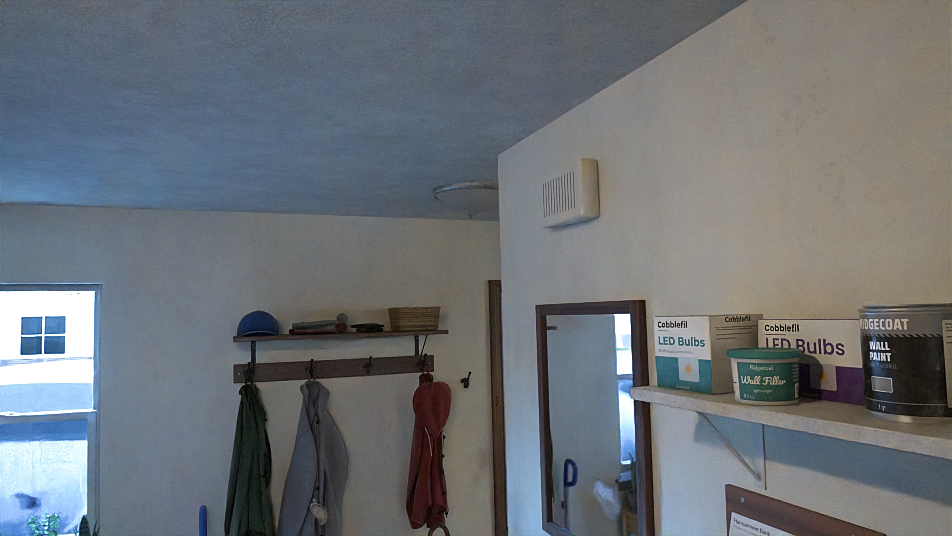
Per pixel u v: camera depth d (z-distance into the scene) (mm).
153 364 2664
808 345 802
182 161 1915
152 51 1120
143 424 2628
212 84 1292
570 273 1525
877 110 783
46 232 2546
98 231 2624
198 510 2682
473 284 3288
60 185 2188
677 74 1154
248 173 2104
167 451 2655
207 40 1085
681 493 1135
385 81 1309
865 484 794
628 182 1300
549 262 1628
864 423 623
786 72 919
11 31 1013
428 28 1069
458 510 3147
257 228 2884
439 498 2930
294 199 2594
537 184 1696
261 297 2865
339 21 1033
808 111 883
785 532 897
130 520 2575
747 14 990
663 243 1192
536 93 1406
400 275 3136
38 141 1646
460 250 3276
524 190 1772
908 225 746
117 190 2306
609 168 1367
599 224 1404
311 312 2948
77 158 1834
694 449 1104
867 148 797
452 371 3200
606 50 1178
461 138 1755
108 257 2631
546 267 1644
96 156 1820
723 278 1042
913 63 738
